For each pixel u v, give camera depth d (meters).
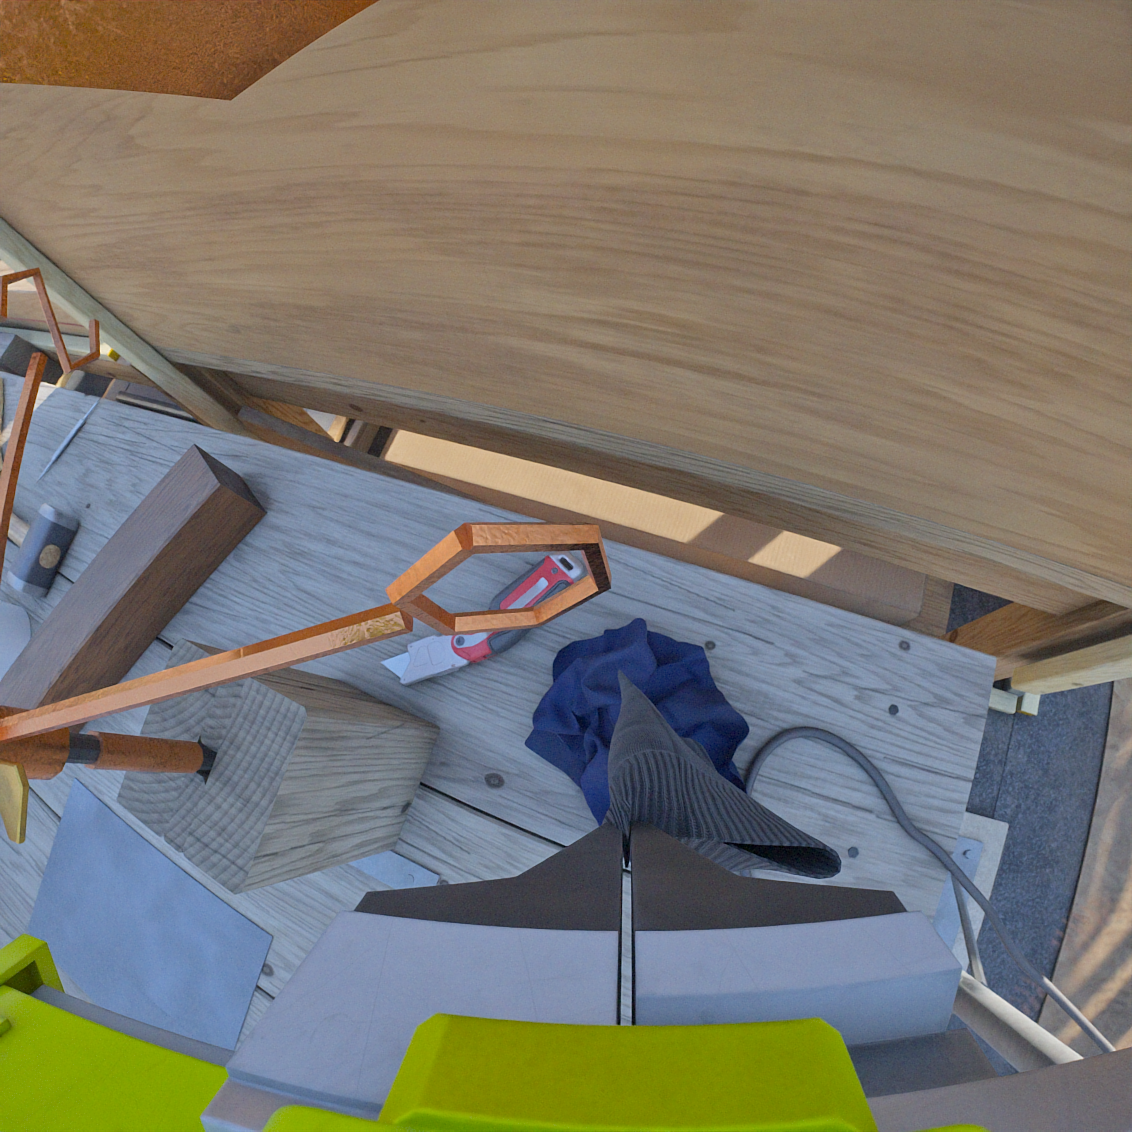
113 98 0.251
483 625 0.146
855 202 0.197
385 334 0.442
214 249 0.390
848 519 0.526
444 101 0.218
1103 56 0.107
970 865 0.916
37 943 0.062
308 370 0.568
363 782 0.319
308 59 0.209
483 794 0.390
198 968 0.377
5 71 0.070
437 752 0.405
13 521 0.554
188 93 0.099
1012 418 0.264
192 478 0.446
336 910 0.379
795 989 0.051
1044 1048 0.373
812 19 0.139
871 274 0.227
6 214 0.415
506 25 0.175
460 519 0.462
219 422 0.801
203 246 0.390
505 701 0.408
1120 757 0.939
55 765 0.163
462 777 0.396
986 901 0.296
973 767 0.330
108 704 0.134
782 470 0.422
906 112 0.154
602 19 0.163
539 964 0.058
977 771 1.016
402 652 0.435
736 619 0.396
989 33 0.118
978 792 1.002
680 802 0.125
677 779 0.133
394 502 0.479
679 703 0.364
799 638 0.383
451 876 0.374
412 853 0.384
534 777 0.387
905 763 0.342
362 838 0.335
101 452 0.590
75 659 0.421
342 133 0.250
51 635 0.429
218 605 0.483
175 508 0.440
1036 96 0.127
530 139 0.226
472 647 0.404
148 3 0.081
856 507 0.429
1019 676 0.587
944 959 0.050
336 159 0.269
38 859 0.436
